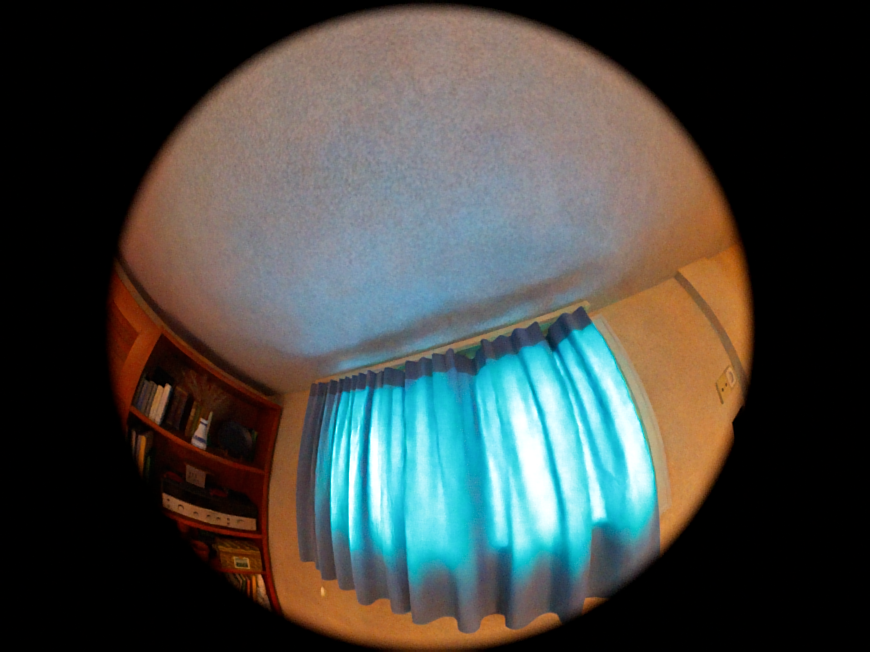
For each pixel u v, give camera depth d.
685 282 0.249
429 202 0.257
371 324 0.472
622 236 0.261
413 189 0.239
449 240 0.311
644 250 0.271
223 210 0.176
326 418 0.543
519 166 0.202
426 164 0.208
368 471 0.401
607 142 0.118
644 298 0.373
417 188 0.238
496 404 0.363
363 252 0.318
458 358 0.520
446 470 0.318
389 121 0.151
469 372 0.505
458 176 0.224
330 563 0.205
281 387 0.852
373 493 0.364
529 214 0.265
